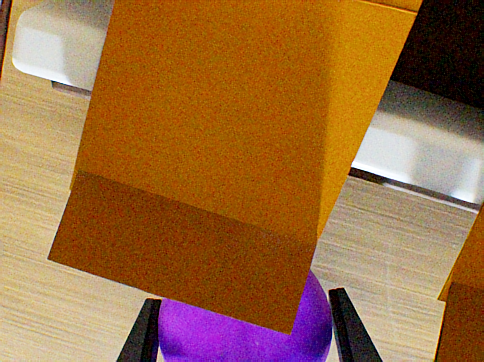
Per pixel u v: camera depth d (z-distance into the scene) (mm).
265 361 141
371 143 117
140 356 148
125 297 187
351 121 115
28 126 167
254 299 123
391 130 116
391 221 170
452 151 116
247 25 109
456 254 173
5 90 163
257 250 124
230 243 124
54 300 190
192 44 111
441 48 138
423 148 117
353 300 182
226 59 112
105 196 123
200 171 121
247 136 118
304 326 145
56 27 113
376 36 108
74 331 194
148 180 123
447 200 153
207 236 124
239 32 110
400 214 169
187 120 117
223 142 119
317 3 107
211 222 124
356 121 115
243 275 123
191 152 120
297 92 114
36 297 190
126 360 147
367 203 169
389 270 177
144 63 114
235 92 114
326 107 114
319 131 116
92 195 123
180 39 111
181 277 122
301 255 125
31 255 184
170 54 112
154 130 119
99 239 121
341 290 168
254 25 109
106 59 114
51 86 162
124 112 118
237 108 116
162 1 109
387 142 117
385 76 111
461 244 172
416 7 106
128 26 111
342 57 110
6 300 191
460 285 127
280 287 124
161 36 111
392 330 185
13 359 201
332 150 118
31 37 113
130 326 191
